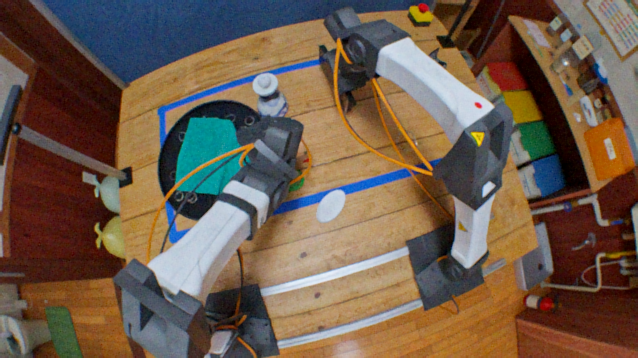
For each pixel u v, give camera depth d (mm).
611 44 579
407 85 335
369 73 378
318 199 653
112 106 1553
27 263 617
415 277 578
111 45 546
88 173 1259
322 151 681
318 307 593
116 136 1645
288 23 775
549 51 862
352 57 381
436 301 570
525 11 1085
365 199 654
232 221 292
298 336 567
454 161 296
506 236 632
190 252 237
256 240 628
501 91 1286
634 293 599
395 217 644
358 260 620
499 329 1351
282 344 554
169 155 670
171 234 626
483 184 304
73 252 988
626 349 385
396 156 681
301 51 758
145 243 617
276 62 747
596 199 953
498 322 1364
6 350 665
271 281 606
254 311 563
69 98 1084
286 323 582
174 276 208
